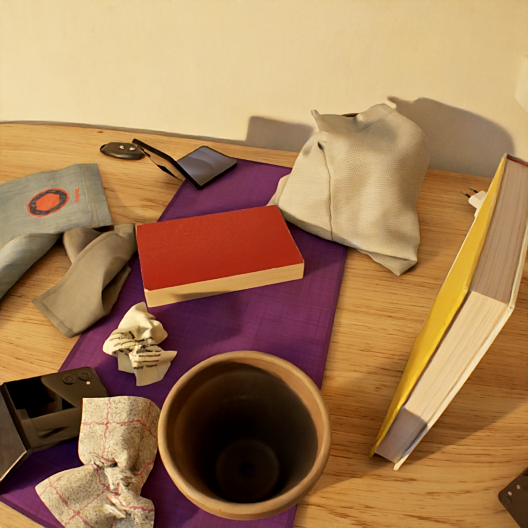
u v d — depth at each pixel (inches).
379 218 21.47
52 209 22.88
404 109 25.78
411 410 12.27
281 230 21.01
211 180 24.91
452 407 16.30
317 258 21.26
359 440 15.35
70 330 17.45
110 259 19.36
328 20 22.86
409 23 22.14
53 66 27.01
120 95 28.06
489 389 16.84
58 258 20.77
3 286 18.57
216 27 24.07
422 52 23.17
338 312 19.18
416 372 10.88
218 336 17.96
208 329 18.18
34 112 29.84
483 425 15.80
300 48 24.24
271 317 18.72
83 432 13.61
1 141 27.95
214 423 13.91
